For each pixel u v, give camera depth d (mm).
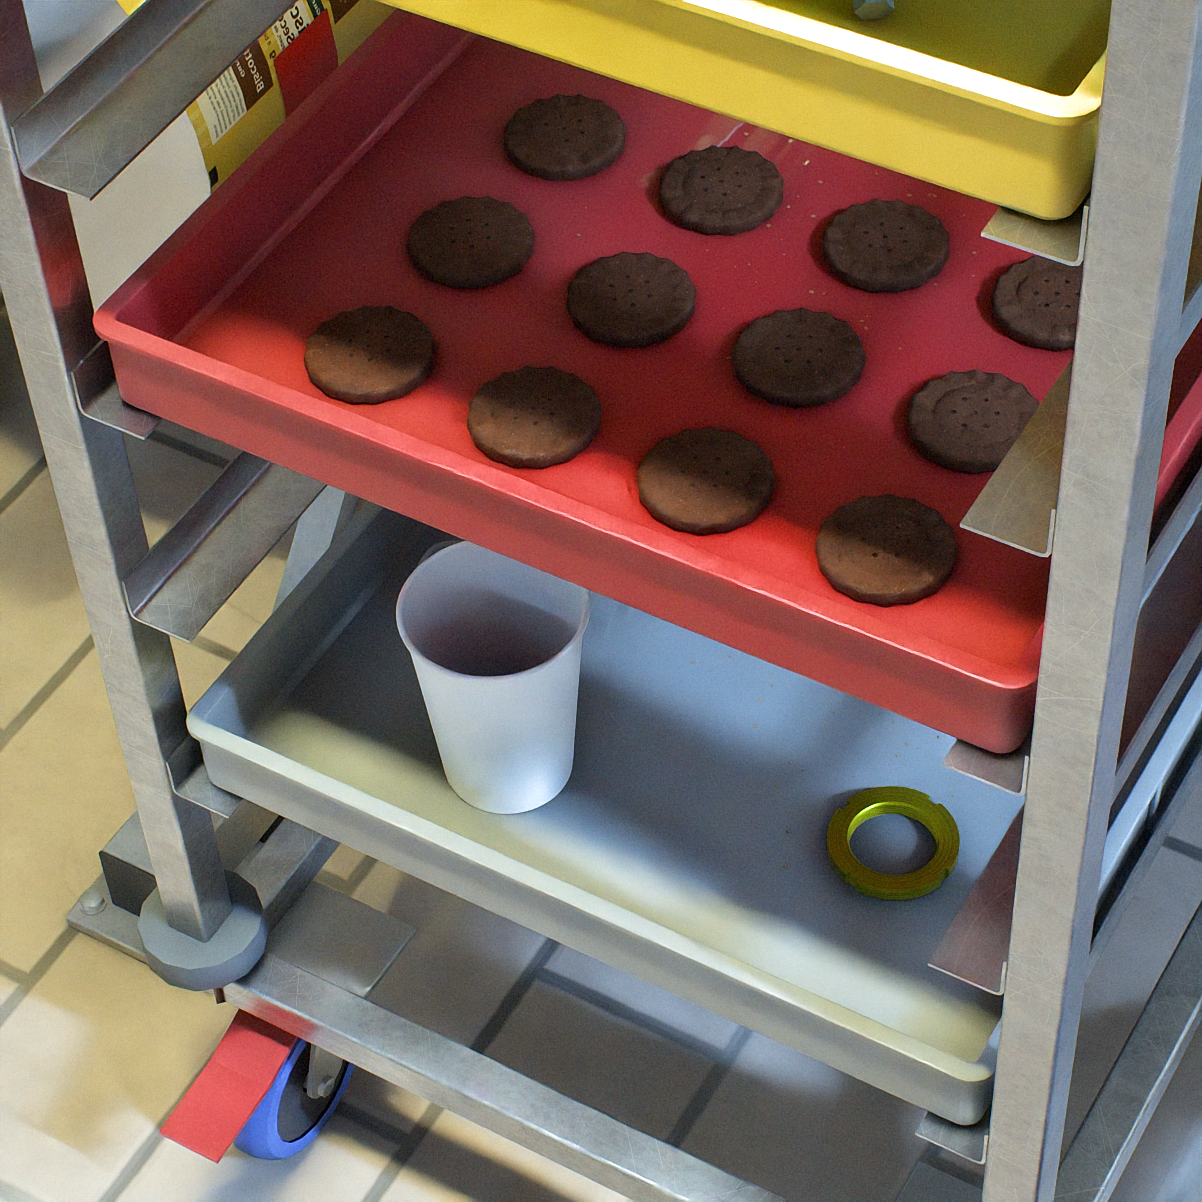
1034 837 1039
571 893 1262
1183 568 1267
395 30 1268
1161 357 861
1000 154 845
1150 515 926
